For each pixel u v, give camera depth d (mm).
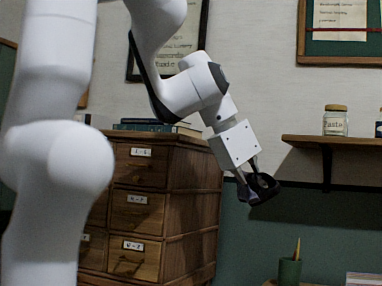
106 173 557
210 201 1520
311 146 1445
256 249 1579
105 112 1864
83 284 1282
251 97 1646
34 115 628
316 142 1294
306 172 1546
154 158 1238
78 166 525
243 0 1696
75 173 524
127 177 1262
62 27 590
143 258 1219
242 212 1613
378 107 1478
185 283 1330
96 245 1277
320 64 1566
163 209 1215
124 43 1867
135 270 1224
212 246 1564
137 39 878
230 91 1678
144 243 1220
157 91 977
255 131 1628
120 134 1272
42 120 632
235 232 1614
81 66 611
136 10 820
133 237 1249
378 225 1437
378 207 1443
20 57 597
